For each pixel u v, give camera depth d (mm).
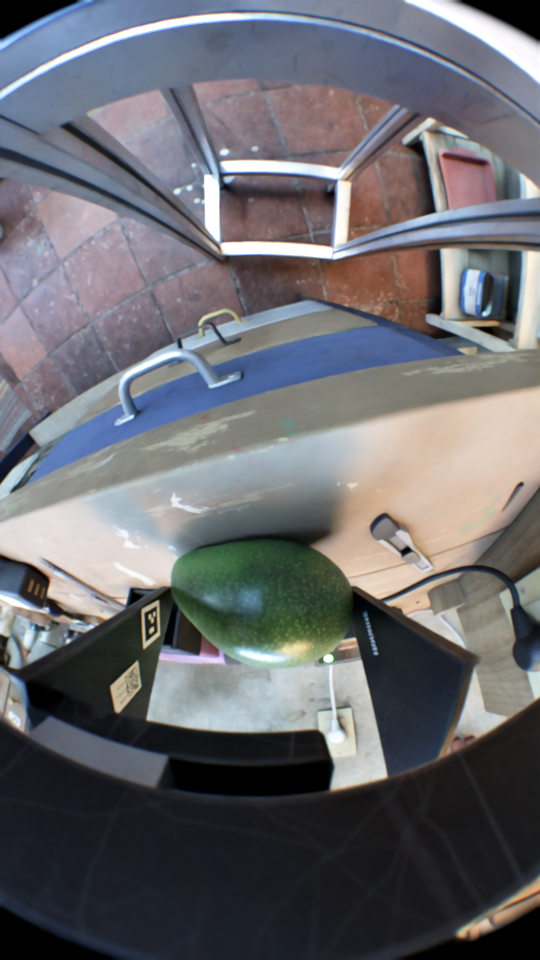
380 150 170
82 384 845
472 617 195
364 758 255
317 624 69
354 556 138
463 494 100
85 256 483
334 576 83
